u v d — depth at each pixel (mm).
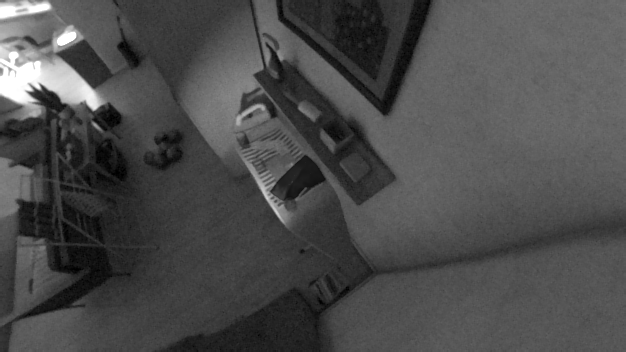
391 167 884
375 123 816
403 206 964
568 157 304
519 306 325
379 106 710
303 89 1073
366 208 1357
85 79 2838
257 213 2247
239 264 2053
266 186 1415
